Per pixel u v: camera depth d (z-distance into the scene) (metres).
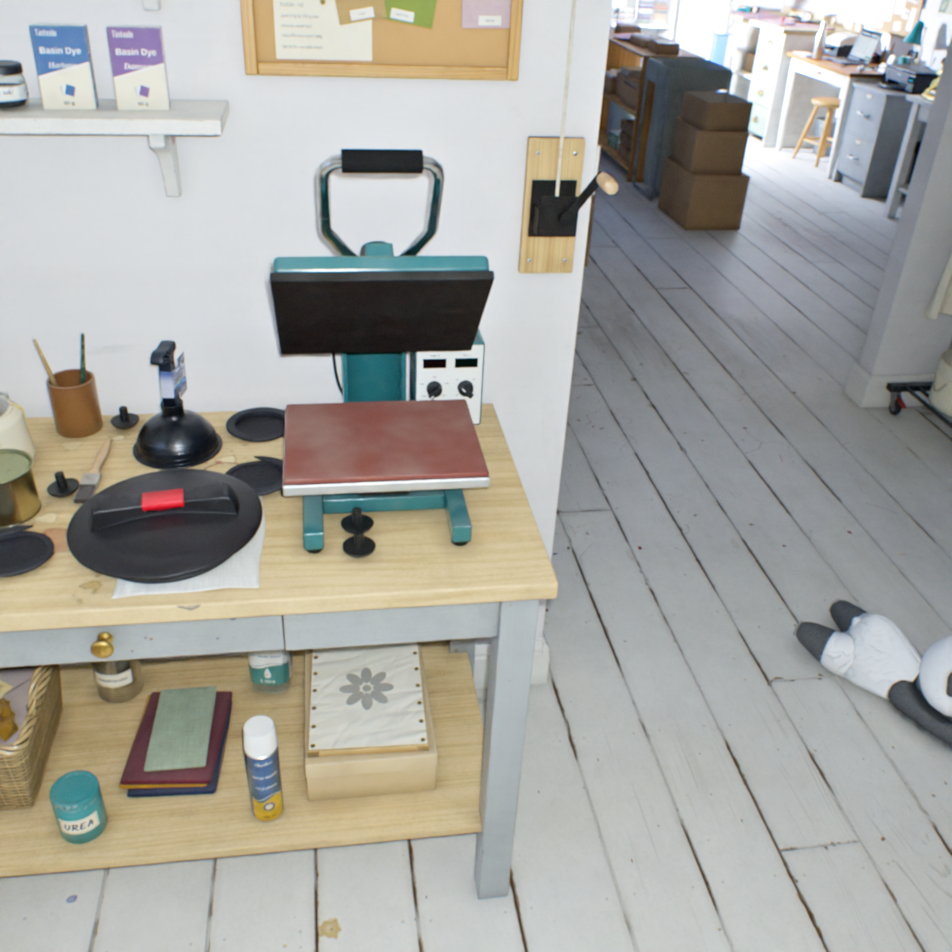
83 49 1.339
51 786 1.705
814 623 2.380
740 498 3.034
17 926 1.679
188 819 1.660
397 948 1.681
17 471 1.398
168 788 1.698
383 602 1.323
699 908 1.775
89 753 1.775
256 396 1.774
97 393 1.646
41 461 1.570
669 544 2.795
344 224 1.626
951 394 3.319
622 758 2.084
